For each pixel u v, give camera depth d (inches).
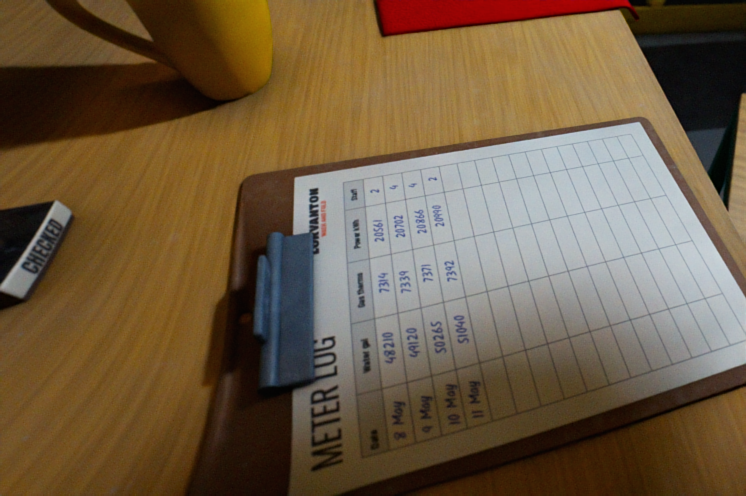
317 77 18.27
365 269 13.11
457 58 19.92
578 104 18.80
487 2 22.81
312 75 18.31
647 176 16.43
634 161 16.84
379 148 16.24
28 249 12.09
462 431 10.73
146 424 10.38
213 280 12.53
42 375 11.01
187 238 13.24
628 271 13.91
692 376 12.10
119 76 17.20
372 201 14.61
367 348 11.72
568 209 15.16
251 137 15.96
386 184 15.09
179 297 12.12
